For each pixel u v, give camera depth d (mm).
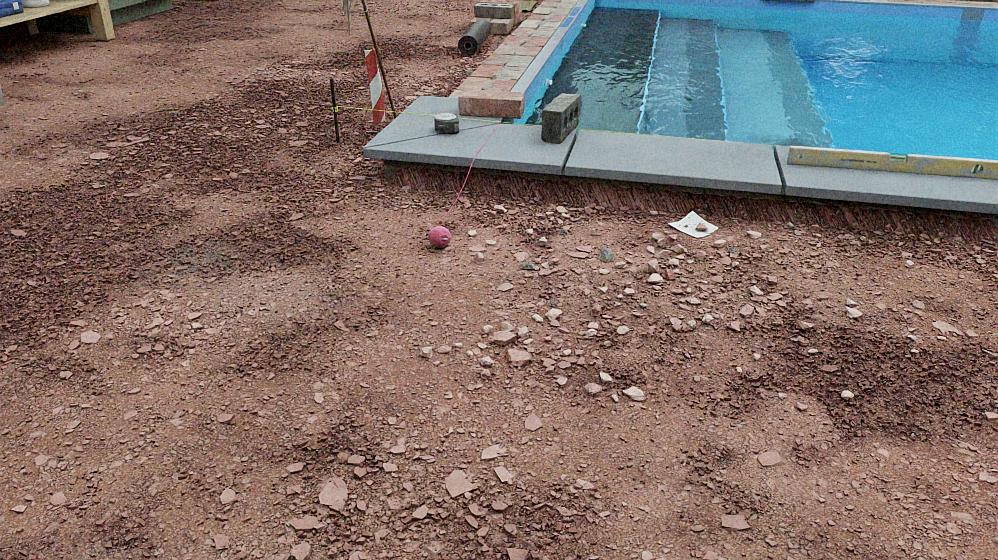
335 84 3465
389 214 2246
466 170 2401
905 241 2142
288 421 1434
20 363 1578
